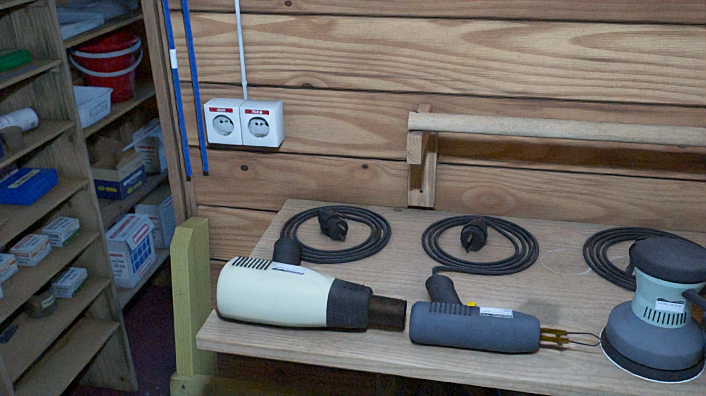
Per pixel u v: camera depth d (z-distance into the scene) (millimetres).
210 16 1096
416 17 1036
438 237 1077
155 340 2861
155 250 2758
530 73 1029
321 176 1190
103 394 2565
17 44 1979
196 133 1202
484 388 1163
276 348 836
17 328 2075
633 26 969
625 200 1091
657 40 969
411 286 955
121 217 2581
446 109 1083
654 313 765
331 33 1066
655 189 1072
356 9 1040
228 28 1099
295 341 846
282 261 934
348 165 1168
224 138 1146
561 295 929
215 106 1123
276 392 1231
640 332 776
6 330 2063
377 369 817
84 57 2267
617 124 903
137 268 2542
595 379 775
